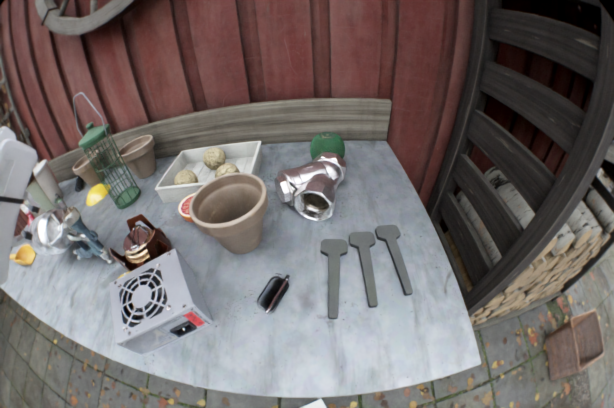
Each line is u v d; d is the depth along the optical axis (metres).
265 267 0.338
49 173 0.467
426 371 0.209
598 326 0.396
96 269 0.335
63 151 0.576
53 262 0.342
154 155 0.558
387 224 0.384
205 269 0.339
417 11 0.351
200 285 0.318
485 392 0.641
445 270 0.308
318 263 0.338
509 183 0.510
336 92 0.530
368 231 0.376
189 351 0.245
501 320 0.802
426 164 0.699
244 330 0.269
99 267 0.339
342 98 0.528
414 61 0.450
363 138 0.596
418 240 0.354
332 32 0.417
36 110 0.411
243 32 0.425
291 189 0.382
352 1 0.356
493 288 0.413
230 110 0.536
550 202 0.248
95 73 0.421
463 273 0.699
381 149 0.566
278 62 0.473
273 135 0.593
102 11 0.246
